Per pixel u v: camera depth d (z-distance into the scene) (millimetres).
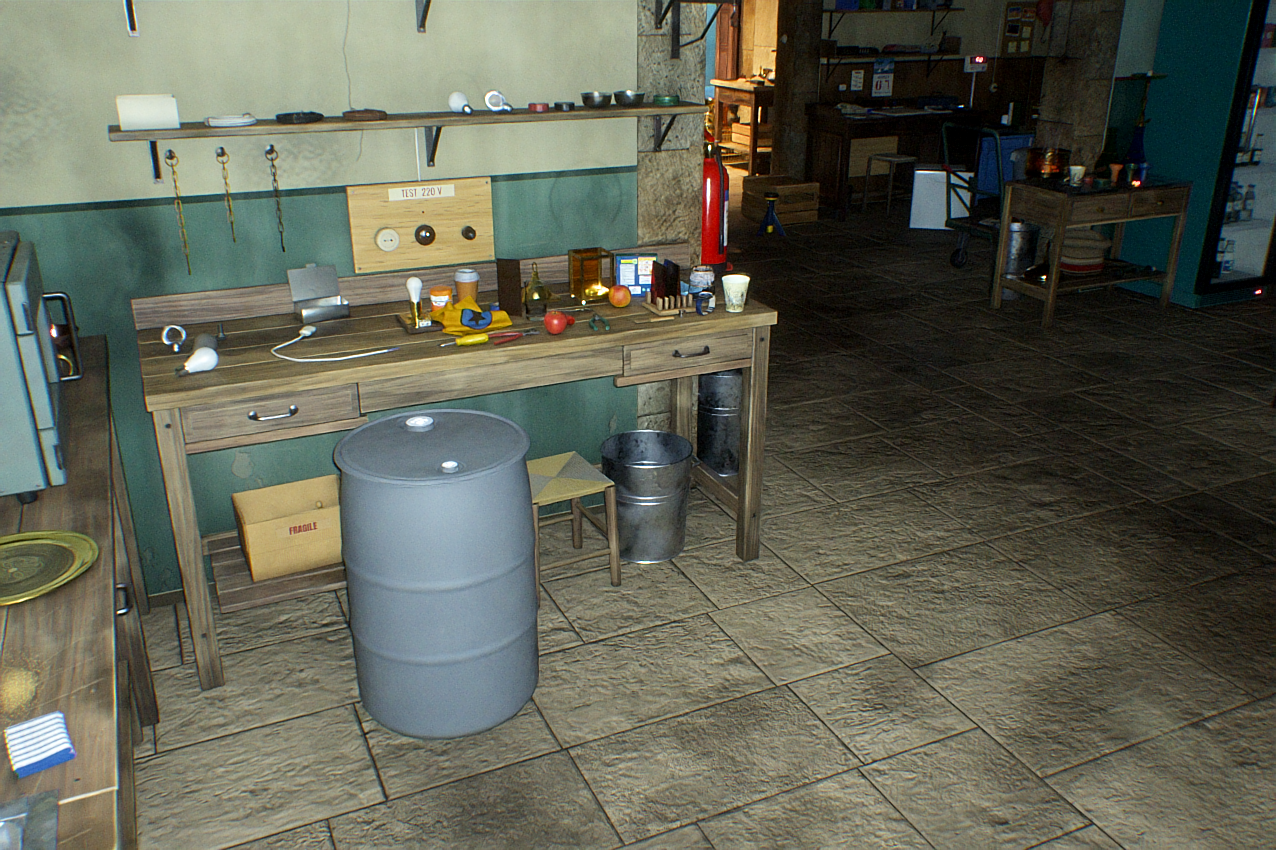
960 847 2418
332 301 3259
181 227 3064
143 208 3007
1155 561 3614
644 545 3564
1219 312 6341
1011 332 5979
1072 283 6146
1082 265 6260
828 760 2685
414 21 3138
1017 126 9488
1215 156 6039
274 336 3041
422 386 2913
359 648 2729
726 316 3233
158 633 3206
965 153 9012
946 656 3104
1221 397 5043
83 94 2857
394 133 3221
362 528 2551
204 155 3027
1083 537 3768
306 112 3064
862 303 6518
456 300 3389
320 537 3093
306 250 3228
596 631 3215
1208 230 6148
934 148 8947
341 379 2788
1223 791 2591
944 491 4106
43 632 1658
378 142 3210
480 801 2549
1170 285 6363
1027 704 2896
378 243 3251
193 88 2959
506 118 3172
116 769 1372
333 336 3046
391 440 2682
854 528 3826
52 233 2936
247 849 2410
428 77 3207
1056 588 3458
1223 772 2653
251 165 3086
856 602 3368
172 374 2745
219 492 3367
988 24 9388
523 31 3278
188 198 3046
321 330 3095
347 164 3194
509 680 2745
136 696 2765
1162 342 5812
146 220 3021
